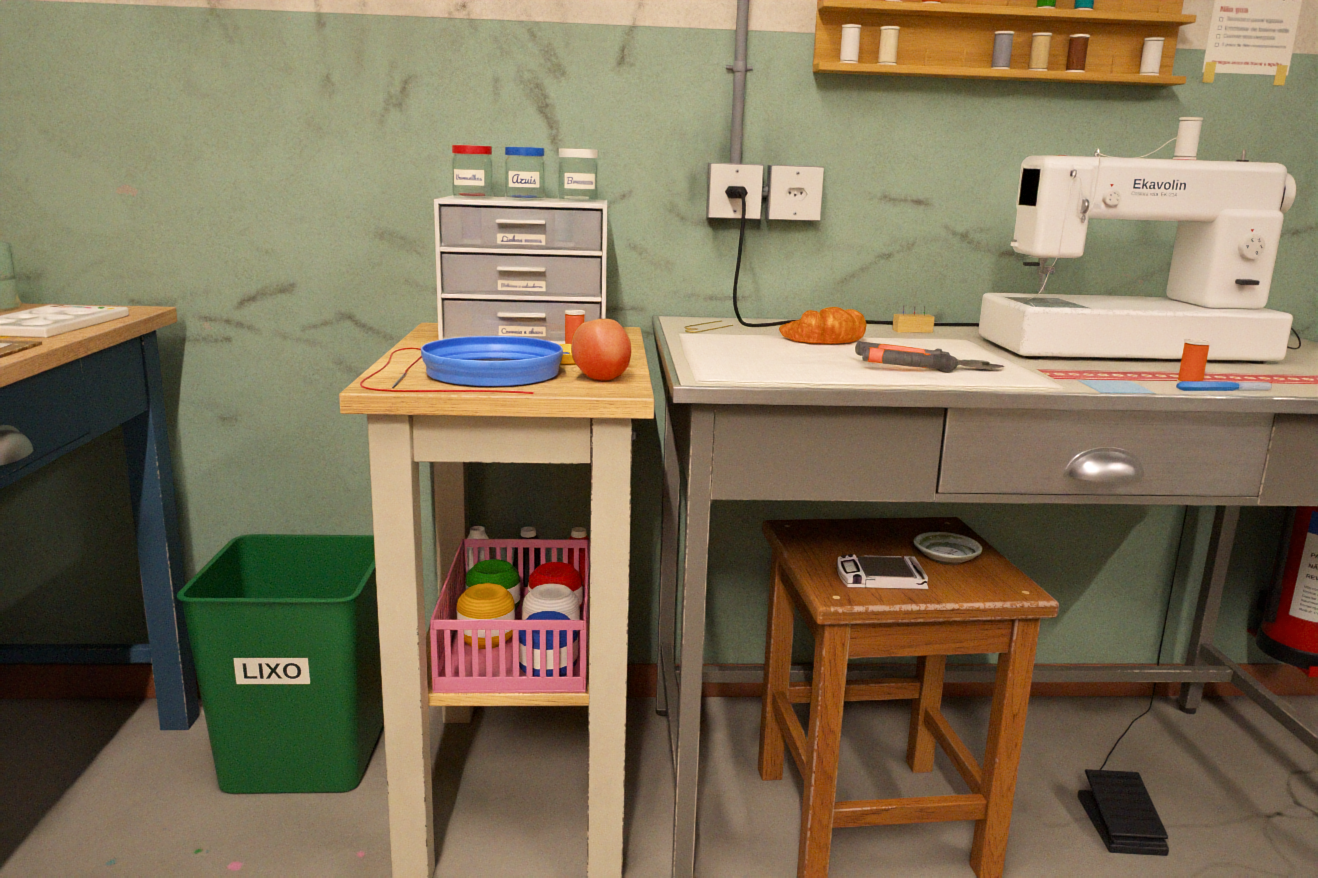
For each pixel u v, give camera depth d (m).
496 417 1.206
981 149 1.649
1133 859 1.486
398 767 1.317
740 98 1.583
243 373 1.681
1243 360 1.437
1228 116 1.658
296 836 1.477
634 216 1.646
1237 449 1.240
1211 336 1.382
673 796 1.599
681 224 1.655
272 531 1.763
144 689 1.826
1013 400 1.176
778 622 1.566
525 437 1.216
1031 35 1.594
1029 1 1.579
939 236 1.685
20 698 1.817
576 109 1.594
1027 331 1.365
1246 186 1.367
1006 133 1.644
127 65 1.537
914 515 1.827
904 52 1.590
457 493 1.664
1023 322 1.366
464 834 1.493
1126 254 1.713
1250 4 1.608
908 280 1.704
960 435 1.213
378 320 1.670
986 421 1.210
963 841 1.514
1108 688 1.946
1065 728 1.833
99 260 1.616
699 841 1.495
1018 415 1.210
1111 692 1.949
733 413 1.190
